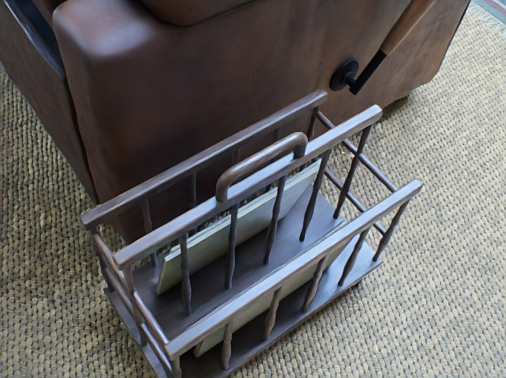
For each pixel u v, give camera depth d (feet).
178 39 2.299
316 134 3.702
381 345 3.339
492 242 3.786
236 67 2.656
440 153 4.195
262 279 2.496
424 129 4.319
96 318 3.328
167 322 3.051
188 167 2.689
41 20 3.301
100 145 2.594
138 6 2.275
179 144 2.807
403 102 4.466
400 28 3.079
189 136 2.810
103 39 2.158
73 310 3.347
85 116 2.567
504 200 3.987
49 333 3.262
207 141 2.938
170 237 2.268
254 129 2.844
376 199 3.927
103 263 2.844
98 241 2.583
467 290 3.575
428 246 3.739
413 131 4.301
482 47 4.893
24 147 3.998
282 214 3.355
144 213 2.760
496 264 3.693
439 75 4.664
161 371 2.903
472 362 3.314
